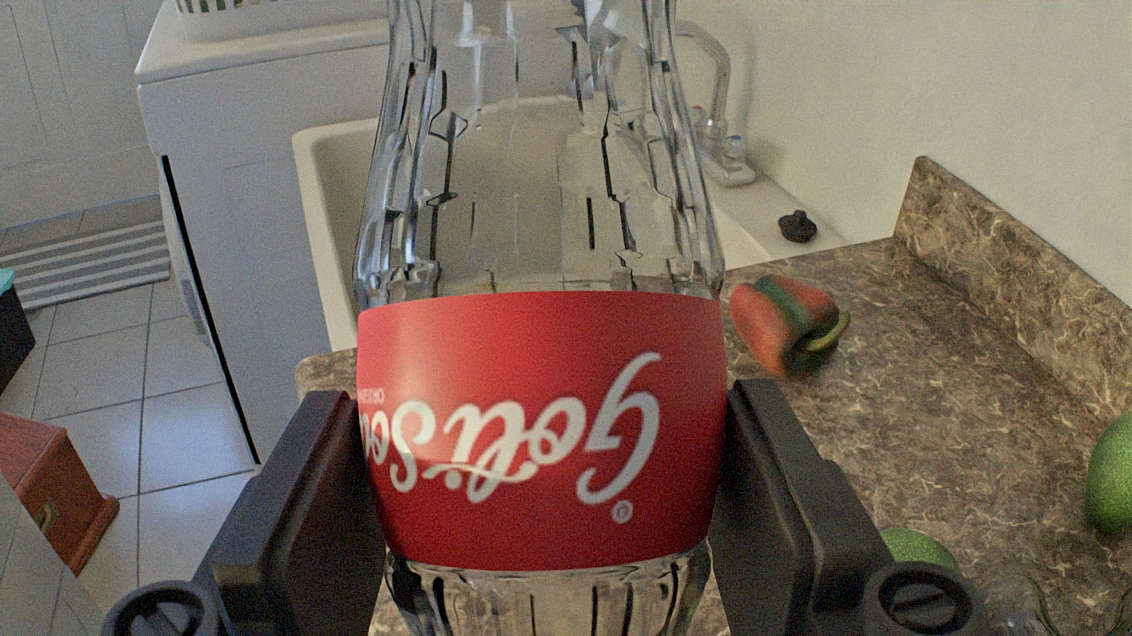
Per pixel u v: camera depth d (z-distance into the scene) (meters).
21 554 0.738
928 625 0.061
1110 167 0.517
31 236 2.402
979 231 0.654
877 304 0.677
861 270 0.721
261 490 0.079
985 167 0.650
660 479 0.085
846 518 0.072
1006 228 0.621
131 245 2.351
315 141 1.035
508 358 0.081
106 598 1.335
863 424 0.553
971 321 0.662
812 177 0.909
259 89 1.052
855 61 0.786
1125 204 0.511
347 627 0.089
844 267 0.724
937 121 0.695
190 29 1.034
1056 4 0.525
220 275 1.208
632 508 0.084
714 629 0.417
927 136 0.713
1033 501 0.490
